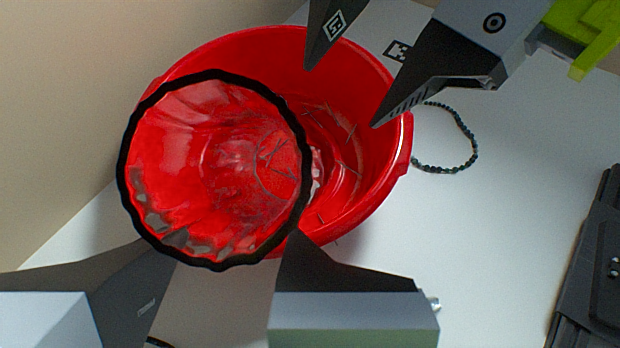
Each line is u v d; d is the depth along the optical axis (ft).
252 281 1.563
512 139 1.871
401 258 1.580
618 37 0.381
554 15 0.419
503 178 1.757
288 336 0.225
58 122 1.459
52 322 0.226
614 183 1.606
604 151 1.805
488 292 1.488
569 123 1.904
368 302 0.246
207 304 1.523
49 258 1.666
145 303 0.346
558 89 2.028
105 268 0.303
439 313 1.457
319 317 0.232
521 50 0.464
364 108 1.793
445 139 1.893
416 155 1.851
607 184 1.626
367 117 1.793
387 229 1.653
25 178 1.461
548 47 0.439
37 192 1.538
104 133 1.677
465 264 1.552
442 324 1.435
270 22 2.331
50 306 0.240
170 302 1.535
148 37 1.615
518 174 1.764
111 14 1.418
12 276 0.284
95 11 1.360
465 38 0.455
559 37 0.428
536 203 1.680
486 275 1.524
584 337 1.299
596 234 1.472
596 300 1.307
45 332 0.218
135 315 0.326
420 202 1.714
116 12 1.431
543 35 0.438
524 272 1.522
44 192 1.567
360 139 1.892
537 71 2.106
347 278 0.284
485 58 0.441
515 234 1.609
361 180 1.775
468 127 1.925
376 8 2.485
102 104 1.590
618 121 1.894
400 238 1.628
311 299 0.249
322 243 1.195
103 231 1.722
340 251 1.611
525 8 0.407
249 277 1.572
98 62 1.474
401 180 1.781
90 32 1.384
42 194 1.564
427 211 1.688
